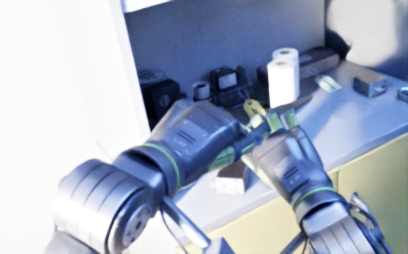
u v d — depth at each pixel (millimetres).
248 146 522
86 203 363
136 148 426
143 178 413
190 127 482
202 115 498
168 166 424
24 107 887
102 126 861
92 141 986
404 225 996
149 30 921
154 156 420
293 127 630
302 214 560
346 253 503
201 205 740
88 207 362
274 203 762
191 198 758
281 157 616
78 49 798
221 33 1006
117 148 817
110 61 648
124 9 580
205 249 393
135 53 925
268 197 749
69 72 904
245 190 756
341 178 824
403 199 954
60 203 371
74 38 794
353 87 994
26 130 906
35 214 986
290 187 596
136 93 627
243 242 761
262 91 1045
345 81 1030
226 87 983
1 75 844
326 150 819
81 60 810
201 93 930
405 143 879
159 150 436
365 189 874
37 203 979
